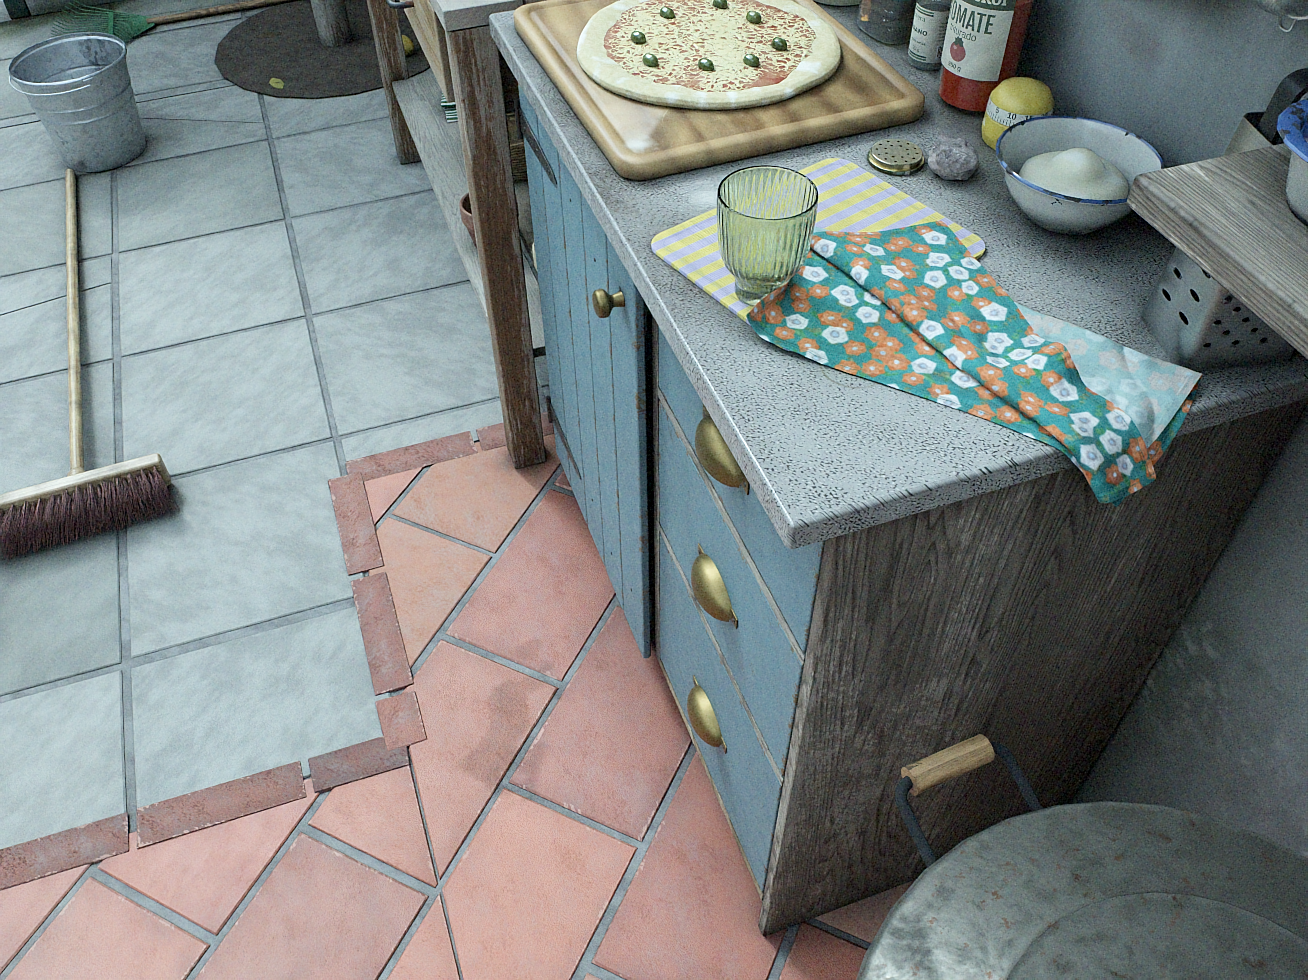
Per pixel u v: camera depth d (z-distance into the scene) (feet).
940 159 3.423
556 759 5.215
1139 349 2.903
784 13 4.081
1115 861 2.528
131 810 5.054
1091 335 2.896
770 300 2.954
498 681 5.516
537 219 4.940
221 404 6.950
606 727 5.331
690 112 3.646
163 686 5.509
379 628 5.739
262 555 6.094
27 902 4.742
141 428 6.807
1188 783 3.993
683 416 3.695
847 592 2.840
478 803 5.061
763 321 2.937
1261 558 3.358
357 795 5.092
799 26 4.004
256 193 8.647
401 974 4.533
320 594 5.904
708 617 4.088
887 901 4.727
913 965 2.398
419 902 4.742
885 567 2.817
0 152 9.166
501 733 5.313
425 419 6.837
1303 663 3.297
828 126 3.602
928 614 3.079
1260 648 3.460
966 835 4.599
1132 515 3.085
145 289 7.797
